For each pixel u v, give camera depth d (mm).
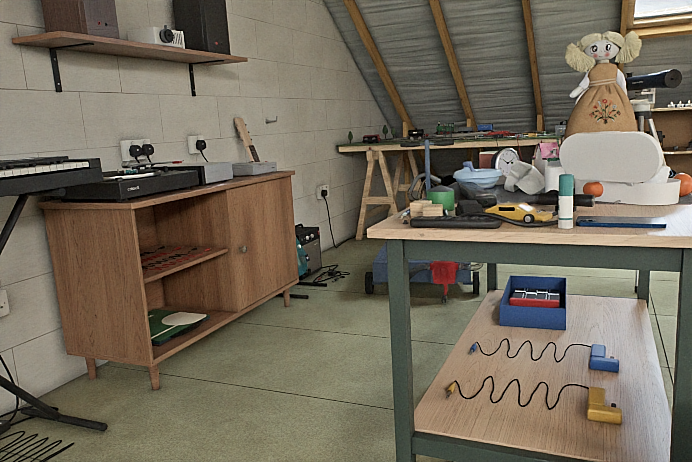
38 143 2129
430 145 4200
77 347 2211
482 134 4689
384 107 5344
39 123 2131
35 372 2143
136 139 2572
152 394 2128
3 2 1996
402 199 6044
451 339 2489
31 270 2116
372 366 2260
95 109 2362
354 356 2366
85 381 2275
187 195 2202
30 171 1642
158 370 2162
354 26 4415
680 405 1007
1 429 1901
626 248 998
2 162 1713
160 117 2707
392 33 4412
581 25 3997
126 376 2299
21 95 2063
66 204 2060
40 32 2126
